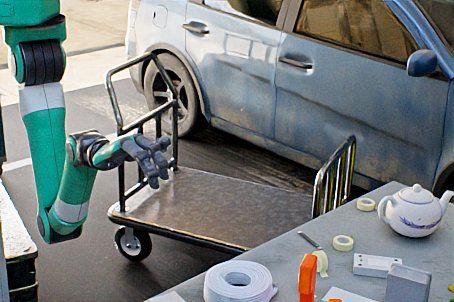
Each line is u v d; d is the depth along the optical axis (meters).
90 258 3.590
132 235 3.483
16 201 4.135
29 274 3.004
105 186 4.349
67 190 1.633
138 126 3.413
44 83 1.765
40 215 1.816
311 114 4.089
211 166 4.666
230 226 3.333
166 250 3.681
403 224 2.050
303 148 4.206
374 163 3.855
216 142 5.048
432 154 3.563
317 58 3.951
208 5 4.561
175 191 3.653
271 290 1.761
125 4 9.336
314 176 4.568
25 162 4.641
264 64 4.237
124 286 3.371
